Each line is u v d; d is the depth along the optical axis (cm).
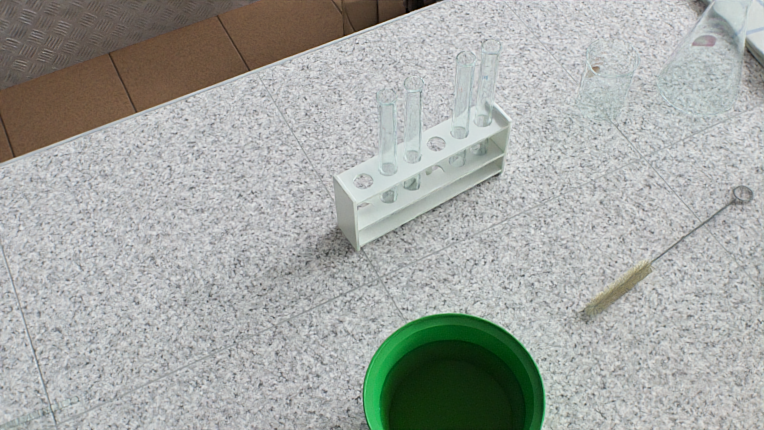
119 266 77.8
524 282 76.5
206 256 78.4
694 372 71.4
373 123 87.5
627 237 79.2
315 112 88.4
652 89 89.9
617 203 81.4
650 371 71.5
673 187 82.5
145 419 69.4
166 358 72.5
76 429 68.9
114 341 73.5
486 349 68.8
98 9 207.0
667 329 73.7
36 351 73.0
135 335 73.8
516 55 93.0
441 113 88.2
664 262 77.6
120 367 72.1
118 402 70.3
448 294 75.9
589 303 74.4
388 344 66.9
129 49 218.7
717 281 76.4
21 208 81.7
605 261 77.7
